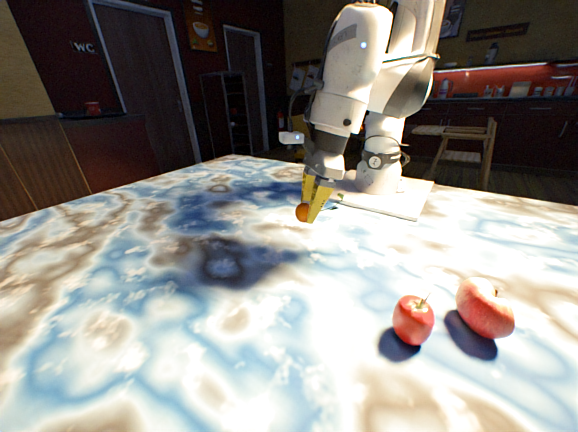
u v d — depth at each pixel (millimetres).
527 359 308
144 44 2826
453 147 3269
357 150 4612
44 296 455
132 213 778
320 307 401
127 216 759
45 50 2115
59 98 2260
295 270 488
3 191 1327
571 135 2588
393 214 669
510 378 289
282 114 4867
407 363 312
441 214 669
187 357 334
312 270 486
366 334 353
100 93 2507
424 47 382
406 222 639
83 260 555
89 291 462
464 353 320
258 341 351
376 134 716
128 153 1836
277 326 372
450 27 3188
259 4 3959
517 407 263
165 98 3165
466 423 253
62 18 2156
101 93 2514
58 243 630
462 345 330
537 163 2835
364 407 271
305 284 451
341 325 368
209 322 385
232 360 328
